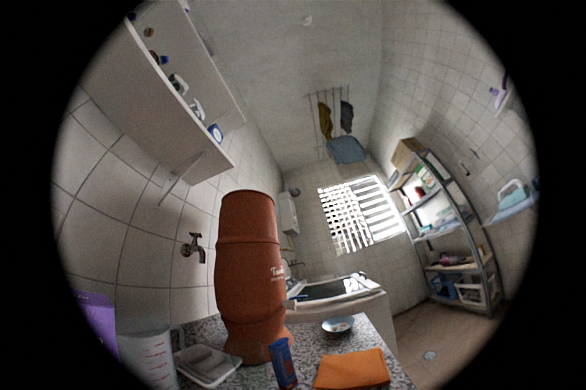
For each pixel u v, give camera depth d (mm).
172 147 255
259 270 272
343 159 1452
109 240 96
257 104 1388
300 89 1309
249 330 185
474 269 317
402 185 1559
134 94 103
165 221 269
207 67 302
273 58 937
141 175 212
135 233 167
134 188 187
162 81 121
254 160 1209
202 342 171
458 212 537
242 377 83
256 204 383
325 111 1183
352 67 1068
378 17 457
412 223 1443
